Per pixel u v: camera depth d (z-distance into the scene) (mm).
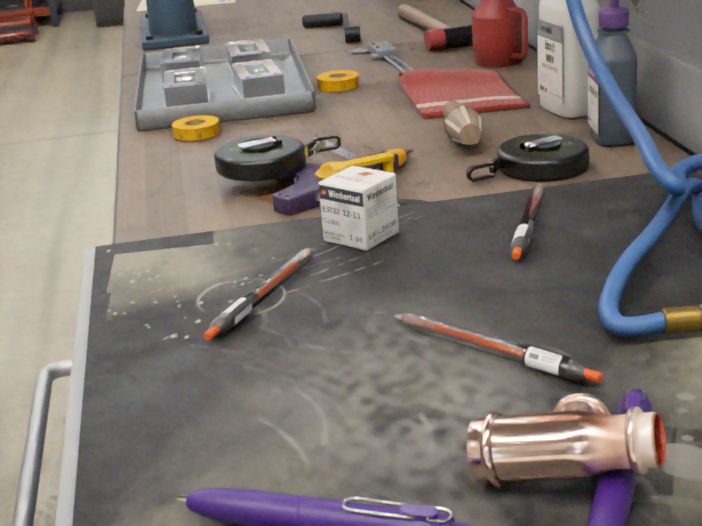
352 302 730
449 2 2226
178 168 1392
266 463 567
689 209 834
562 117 1471
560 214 843
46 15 7323
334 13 2091
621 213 836
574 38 1416
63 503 554
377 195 800
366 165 1273
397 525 489
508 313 700
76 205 3913
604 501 491
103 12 6775
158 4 2032
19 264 3459
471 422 531
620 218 827
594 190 884
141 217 1244
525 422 516
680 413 581
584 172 1274
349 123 1515
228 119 1562
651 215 828
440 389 621
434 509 489
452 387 622
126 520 531
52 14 6908
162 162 1419
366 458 564
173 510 535
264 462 568
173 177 1362
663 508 509
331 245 820
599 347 651
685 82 1301
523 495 526
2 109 5194
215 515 516
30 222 3792
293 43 1853
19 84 5620
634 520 503
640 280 729
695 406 586
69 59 6058
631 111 822
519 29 1727
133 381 654
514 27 1716
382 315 710
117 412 623
